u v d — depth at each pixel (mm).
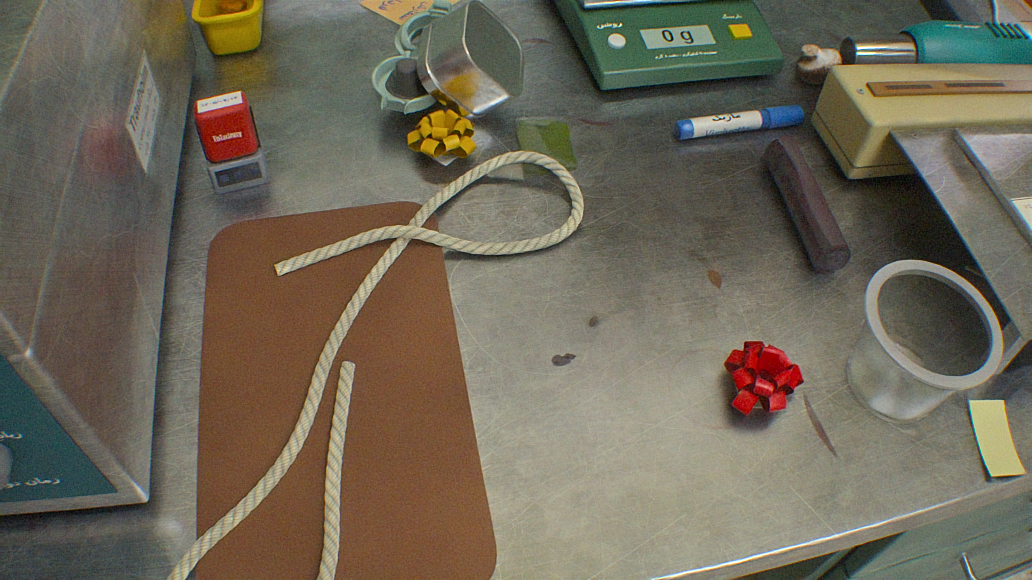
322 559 424
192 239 584
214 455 469
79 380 363
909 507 460
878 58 691
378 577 427
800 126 687
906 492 467
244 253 570
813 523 455
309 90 698
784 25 793
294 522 445
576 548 445
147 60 540
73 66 391
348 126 667
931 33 687
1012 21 851
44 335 329
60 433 360
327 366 504
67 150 378
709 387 515
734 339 539
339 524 446
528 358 526
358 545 438
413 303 546
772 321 550
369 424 487
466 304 552
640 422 498
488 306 552
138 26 521
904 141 580
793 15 807
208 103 562
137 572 424
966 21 733
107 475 404
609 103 695
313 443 477
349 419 489
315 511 450
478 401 505
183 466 468
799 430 495
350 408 494
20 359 312
